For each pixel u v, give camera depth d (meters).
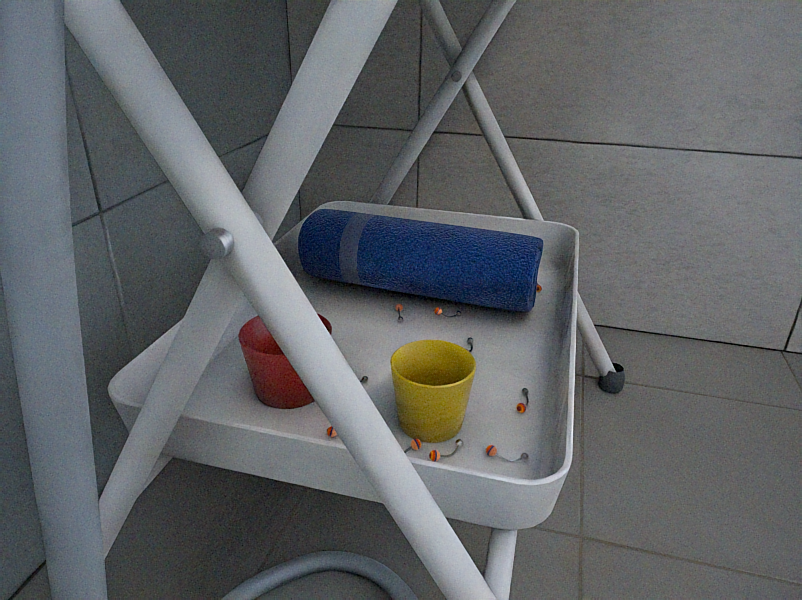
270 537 0.624
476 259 0.568
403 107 0.943
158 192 0.686
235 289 0.293
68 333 0.171
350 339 0.566
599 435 0.772
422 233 0.594
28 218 0.153
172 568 0.590
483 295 0.579
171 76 0.681
